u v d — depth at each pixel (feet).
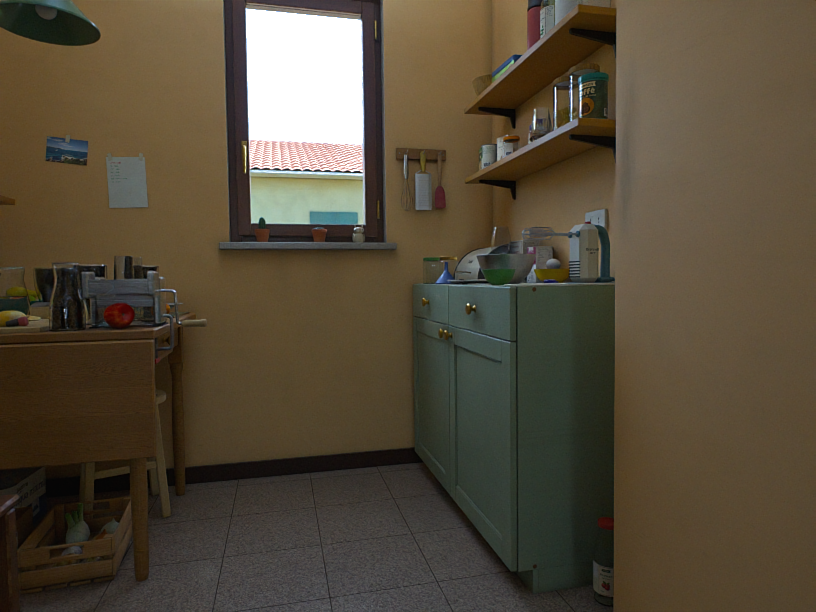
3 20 5.739
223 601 4.951
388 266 8.394
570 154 6.226
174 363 7.285
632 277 3.933
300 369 8.147
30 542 5.330
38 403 4.779
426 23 8.373
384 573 5.387
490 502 5.450
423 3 8.349
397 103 8.320
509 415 4.897
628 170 3.950
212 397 7.870
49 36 6.135
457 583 5.196
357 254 8.274
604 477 5.126
